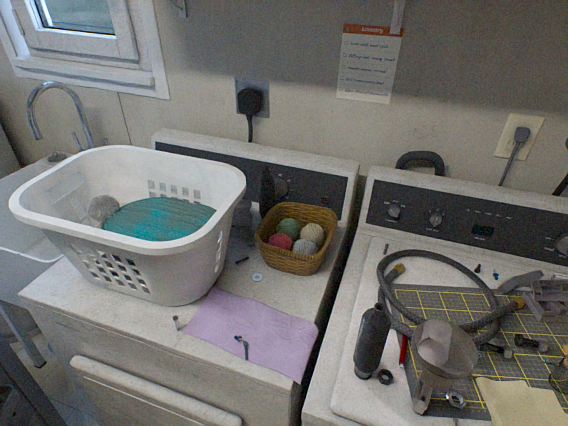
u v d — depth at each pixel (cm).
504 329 76.5
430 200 98.6
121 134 141.8
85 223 157.1
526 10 80.5
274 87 109.8
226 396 79.4
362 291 84.6
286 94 109.7
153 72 120.5
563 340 74.6
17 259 107.2
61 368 168.4
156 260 69.6
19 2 124.4
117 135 142.8
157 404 86.3
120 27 116.6
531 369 69.4
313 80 104.6
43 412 106.1
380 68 96.7
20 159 172.5
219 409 82.6
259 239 88.7
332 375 70.7
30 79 141.8
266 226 96.3
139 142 140.9
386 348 72.7
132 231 82.6
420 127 101.8
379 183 101.5
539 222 91.9
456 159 103.4
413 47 91.6
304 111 110.8
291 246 93.7
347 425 63.5
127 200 100.9
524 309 80.8
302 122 113.0
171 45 113.6
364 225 107.1
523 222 93.1
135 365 86.7
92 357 93.1
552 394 65.5
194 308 83.2
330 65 100.7
